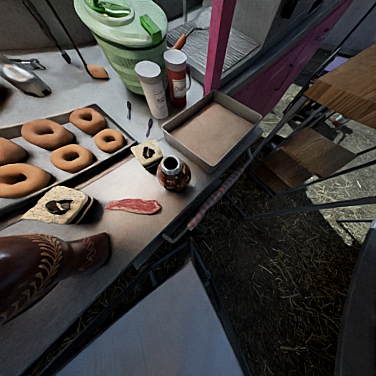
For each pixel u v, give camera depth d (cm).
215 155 31.4
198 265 100.8
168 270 98.2
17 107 34.5
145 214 25.6
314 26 69.5
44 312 19.5
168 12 60.4
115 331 23.8
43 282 13.0
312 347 88.9
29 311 19.6
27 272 12.2
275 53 55.5
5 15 40.1
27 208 25.0
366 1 217.0
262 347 86.2
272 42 54.4
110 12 28.7
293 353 86.9
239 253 106.3
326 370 86.3
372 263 90.7
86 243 19.4
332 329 93.1
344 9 94.2
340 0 74.3
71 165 26.2
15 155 27.1
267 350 86.0
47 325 19.1
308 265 106.7
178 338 23.7
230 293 95.0
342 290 102.1
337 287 102.5
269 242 111.7
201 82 45.6
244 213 121.4
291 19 55.1
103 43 30.5
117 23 28.2
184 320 24.6
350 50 238.6
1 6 39.4
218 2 26.7
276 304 94.8
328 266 107.7
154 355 23.0
